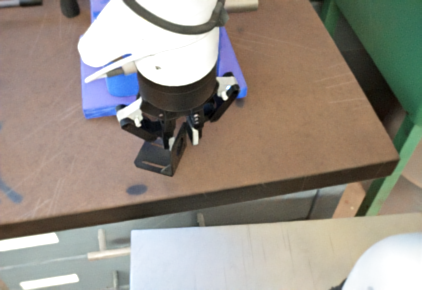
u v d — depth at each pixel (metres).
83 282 0.768
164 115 0.468
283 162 0.575
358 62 1.539
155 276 0.495
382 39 0.947
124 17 0.402
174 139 0.527
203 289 0.487
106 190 0.545
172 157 0.527
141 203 0.538
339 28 1.405
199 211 0.662
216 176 0.560
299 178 0.565
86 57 0.391
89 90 0.620
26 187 0.545
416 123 0.880
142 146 0.583
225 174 0.562
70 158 0.573
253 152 0.584
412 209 1.448
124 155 0.577
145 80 0.401
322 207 0.724
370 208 1.146
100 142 0.590
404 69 0.885
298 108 0.633
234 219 0.701
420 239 0.174
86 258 0.705
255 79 0.667
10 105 0.628
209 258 0.509
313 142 0.596
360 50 1.500
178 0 0.307
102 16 0.401
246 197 0.574
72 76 0.665
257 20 0.756
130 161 0.572
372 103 1.726
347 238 0.527
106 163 0.569
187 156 0.578
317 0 1.307
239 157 0.578
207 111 0.517
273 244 0.521
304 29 0.744
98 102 0.606
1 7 0.730
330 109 0.633
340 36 1.431
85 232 0.645
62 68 0.676
